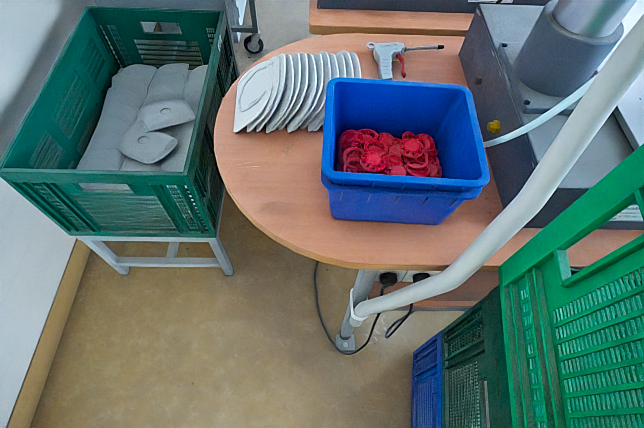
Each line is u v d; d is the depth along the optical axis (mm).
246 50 1940
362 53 864
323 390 1139
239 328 1224
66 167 996
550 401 408
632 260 330
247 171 682
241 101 742
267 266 1337
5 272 977
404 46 852
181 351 1182
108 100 1145
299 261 1351
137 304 1252
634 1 499
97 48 1131
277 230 623
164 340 1197
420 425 1027
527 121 603
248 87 744
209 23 1122
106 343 1186
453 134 618
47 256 1132
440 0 931
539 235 467
